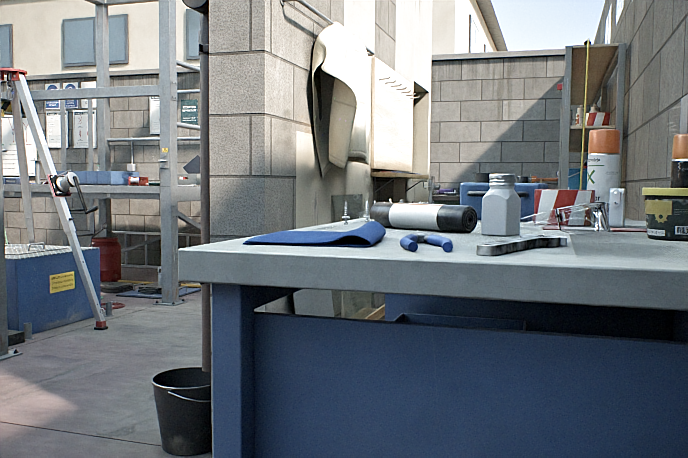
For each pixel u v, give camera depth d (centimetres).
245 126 217.6
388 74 363.1
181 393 233.6
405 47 410.1
